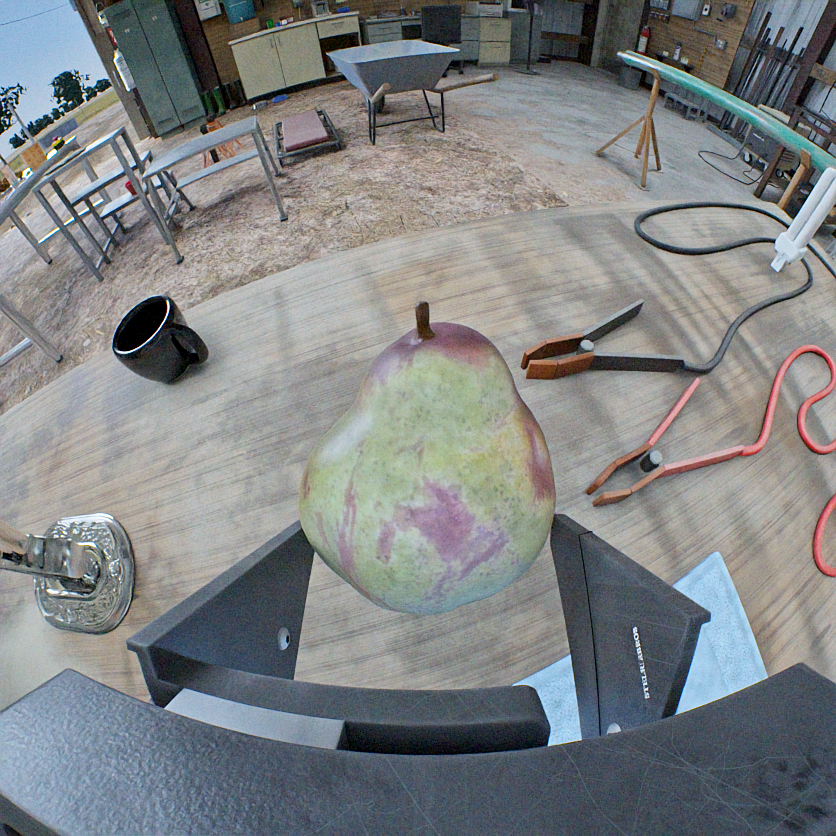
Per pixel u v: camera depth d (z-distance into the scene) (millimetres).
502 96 2605
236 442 243
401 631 184
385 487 82
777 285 295
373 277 308
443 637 181
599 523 203
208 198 1947
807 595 155
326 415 248
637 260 308
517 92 2697
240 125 1347
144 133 3305
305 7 2572
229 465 235
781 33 1313
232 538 212
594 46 3514
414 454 83
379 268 313
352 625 186
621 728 51
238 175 2062
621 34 3073
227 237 1661
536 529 93
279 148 2192
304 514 94
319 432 242
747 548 181
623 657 57
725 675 142
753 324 268
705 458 196
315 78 3131
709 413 229
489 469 84
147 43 2027
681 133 2374
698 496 203
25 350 1212
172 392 268
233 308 306
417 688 168
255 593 70
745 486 201
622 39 3122
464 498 82
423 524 81
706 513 197
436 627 184
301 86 3202
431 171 1808
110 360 295
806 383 234
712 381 241
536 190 1675
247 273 1488
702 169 1962
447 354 86
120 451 246
